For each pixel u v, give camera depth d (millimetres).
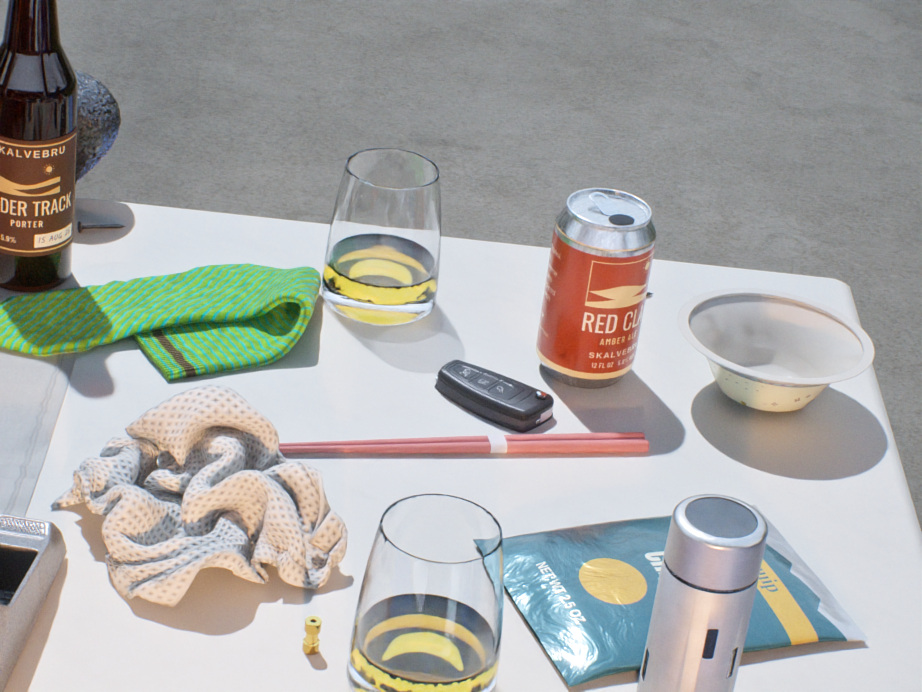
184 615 1240
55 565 1251
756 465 1441
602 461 1425
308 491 1299
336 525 1285
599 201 1475
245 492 1285
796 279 1673
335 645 1232
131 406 1419
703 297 1524
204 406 1317
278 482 1308
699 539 1137
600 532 1332
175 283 1548
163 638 1221
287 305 1540
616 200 1479
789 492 1418
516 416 1439
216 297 1529
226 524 1271
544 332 1493
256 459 1329
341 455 1397
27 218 1495
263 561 1260
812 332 1528
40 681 1178
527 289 1612
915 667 1274
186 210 1659
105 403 1418
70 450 1368
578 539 1322
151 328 1483
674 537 1151
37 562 1211
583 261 1448
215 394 1323
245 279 1556
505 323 1565
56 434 1382
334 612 1258
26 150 1470
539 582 1284
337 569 1293
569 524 1360
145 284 1542
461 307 1578
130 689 1181
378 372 1489
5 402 1405
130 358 1469
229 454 1302
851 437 1485
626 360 1494
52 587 1249
